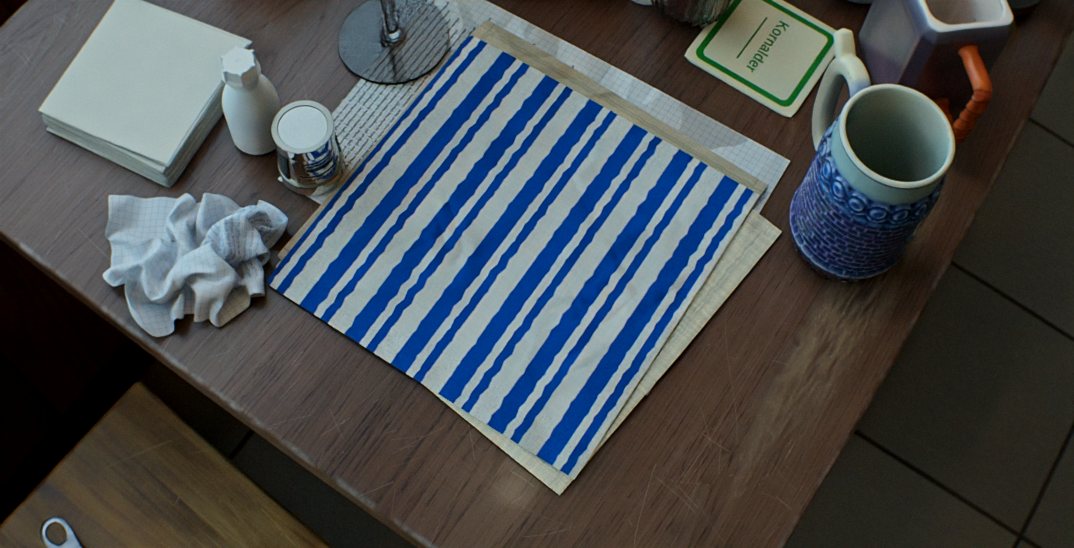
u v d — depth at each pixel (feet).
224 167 2.838
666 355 2.653
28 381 4.433
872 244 2.521
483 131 2.873
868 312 2.721
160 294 2.638
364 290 2.695
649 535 2.495
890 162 2.655
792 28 3.043
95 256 2.732
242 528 3.392
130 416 3.523
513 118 2.891
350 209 2.777
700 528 2.503
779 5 3.074
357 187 2.802
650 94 2.947
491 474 2.543
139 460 3.467
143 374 5.196
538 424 2.574
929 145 2.481
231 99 2.680
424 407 2.601
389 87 2.937
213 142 2.866
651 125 2.900
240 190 2.813
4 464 4.561
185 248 2.662
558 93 2.924
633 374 2.625
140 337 2.655
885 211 2.400
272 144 2.827
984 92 2.612
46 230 2.757
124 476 3.444
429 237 2.752
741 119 2.930
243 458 5.060
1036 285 5.497
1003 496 5.059
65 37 2.991
